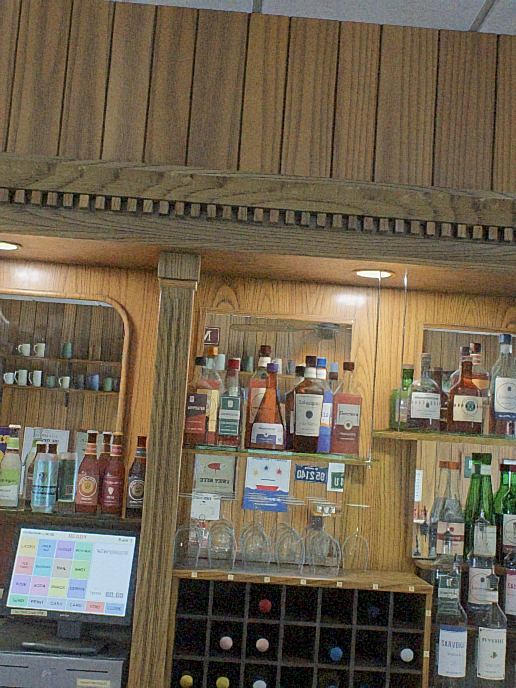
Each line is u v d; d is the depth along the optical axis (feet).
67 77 8.022
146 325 8.987
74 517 8.748
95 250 8.293
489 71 8.189
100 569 8.186
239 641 8.587
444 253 7.906
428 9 7.885
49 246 8.258
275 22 8.159
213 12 8.146
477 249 7.922
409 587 7.955
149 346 8.964
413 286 8.960
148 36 8.097
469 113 8.136
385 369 9.034
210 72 8.081
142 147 7.981
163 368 8.001
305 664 7.899
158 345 8.035
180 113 8.027
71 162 7.641
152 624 7.749
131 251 8.226
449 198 7.765
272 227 7.870
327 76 8.122
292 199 7.777
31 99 7.987
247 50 8.125
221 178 7.691
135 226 7.821
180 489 8.819
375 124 8.109
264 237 7.857
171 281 8.092
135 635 7.746
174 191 7.748
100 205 7.743
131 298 9.011
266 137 8.034
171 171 7.667
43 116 7.974
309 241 7.869
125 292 9.016
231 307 9.042
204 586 8.932
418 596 8.287
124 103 8.017
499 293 9.013
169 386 7.985
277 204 7.785
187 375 8.086
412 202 7.794
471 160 8.087
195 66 8.082
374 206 7.802
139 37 8.092
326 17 8.157
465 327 9.098
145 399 8.904
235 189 7.748
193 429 8.174
